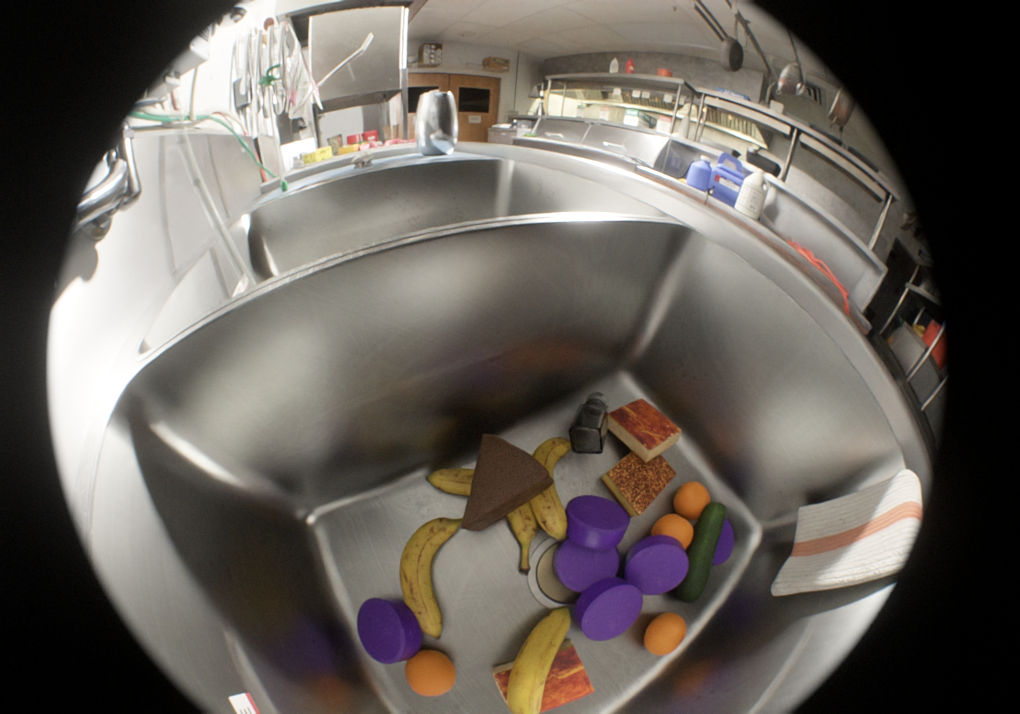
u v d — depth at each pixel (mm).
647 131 1233
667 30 719
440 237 147
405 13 504
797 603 83
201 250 197
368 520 299
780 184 673
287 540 212
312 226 416
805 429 186
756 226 801
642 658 177
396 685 154
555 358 326
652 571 229
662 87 1033
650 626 192
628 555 261
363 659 167
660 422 361
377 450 268
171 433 95
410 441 290
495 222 168
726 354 285
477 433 363
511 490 240
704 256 266
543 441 396
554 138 1872
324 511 287
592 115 3535
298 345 141
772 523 233
